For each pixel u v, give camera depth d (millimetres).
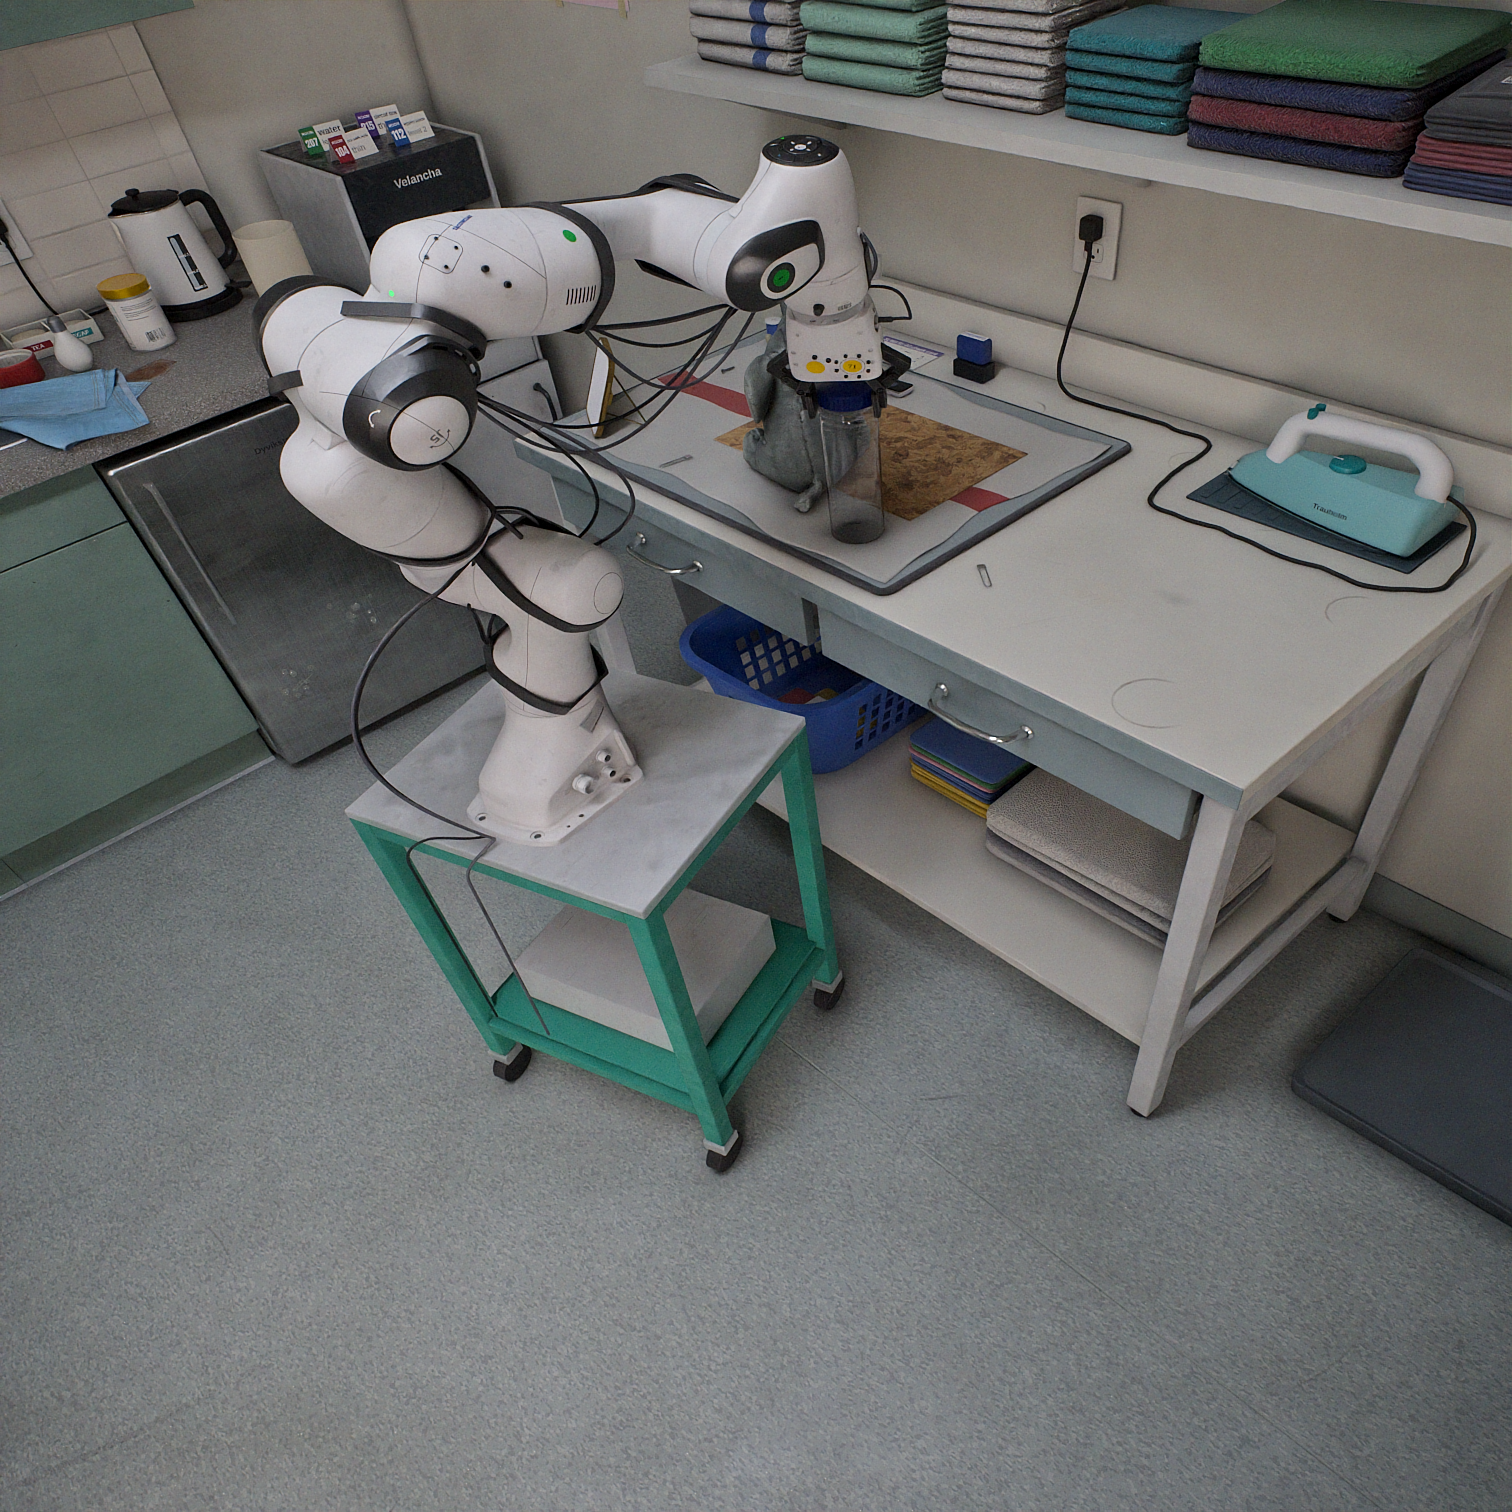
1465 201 1105
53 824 2365
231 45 2364
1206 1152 1840
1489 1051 1887
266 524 2282
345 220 2362
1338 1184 1786
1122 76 1311
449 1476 1594
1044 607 1464
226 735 2516
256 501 2245
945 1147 1881
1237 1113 1883
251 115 2452
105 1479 1626
